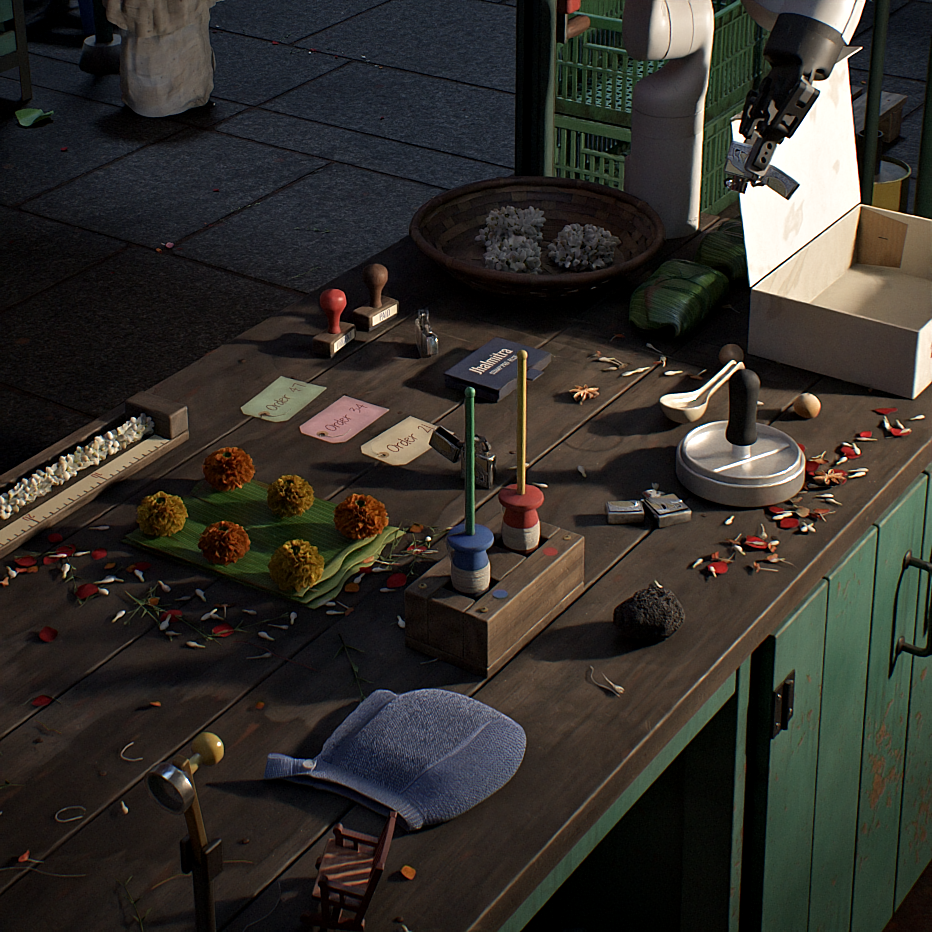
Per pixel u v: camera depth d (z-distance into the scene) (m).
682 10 2.629
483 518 2.119
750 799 2.091
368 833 1.689
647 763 1.807
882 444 2.244
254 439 2.277
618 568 2.031
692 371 2.404
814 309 2.365
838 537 2.082
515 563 1.928
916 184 4.332
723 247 2.617
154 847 1.681
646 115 2.689
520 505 1.925
